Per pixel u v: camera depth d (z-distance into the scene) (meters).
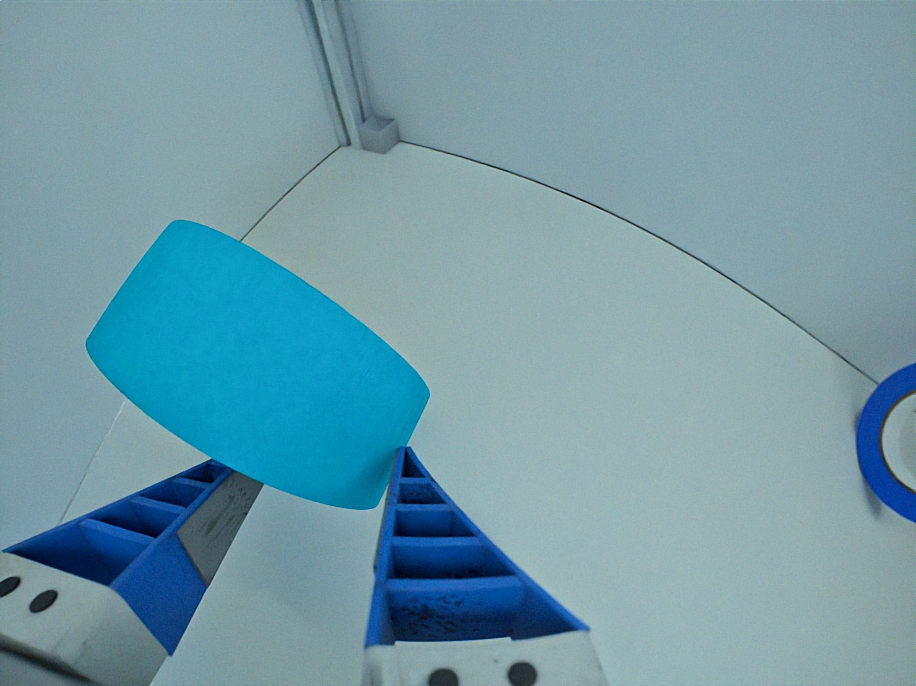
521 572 0.053
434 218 0.243
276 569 0.148
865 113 0.082
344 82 0.215
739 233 0.186
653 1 0.102
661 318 0.207
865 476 0.146
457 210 0.246
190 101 0.140
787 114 0.107
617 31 0.125
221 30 0.128
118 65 0.094
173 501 0.067
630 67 0.140
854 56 0.070
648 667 0.121
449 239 0.234
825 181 0.118
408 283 0.219
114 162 0.119
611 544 0.153
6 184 0.077
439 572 0.064
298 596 0.143
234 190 0.212
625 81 0.149
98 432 0.168
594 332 0.204
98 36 0.080
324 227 0.243
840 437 0.164
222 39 0.132
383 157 0.278
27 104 0.071
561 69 0.163
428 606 0.051
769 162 0.134
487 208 0.246
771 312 0.210
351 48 0.198
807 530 0.141
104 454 0.169
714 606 0.131
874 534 0.132
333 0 0.159
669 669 0.119
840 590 0.121
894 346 0.149
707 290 0.217
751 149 0.136
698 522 0.154
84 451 0.159
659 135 0.167
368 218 0.245
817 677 0.101
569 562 0.151
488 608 0.052
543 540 0.157
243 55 0.151
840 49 0.072
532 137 0.223
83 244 0.123
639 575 0.145
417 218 0.243
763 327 0.204
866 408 0.157
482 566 0.064
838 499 0.146
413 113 0.251
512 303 0.212
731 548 0.144
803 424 0.171
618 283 0.218
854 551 0.130
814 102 0.094
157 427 0.180
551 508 0.163
